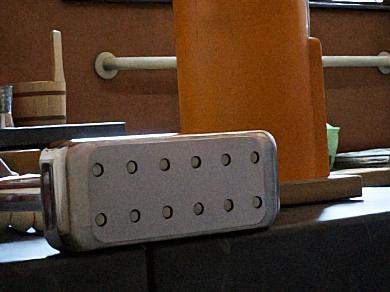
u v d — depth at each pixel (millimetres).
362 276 570
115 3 2808
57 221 460
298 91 693
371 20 3382
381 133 3392
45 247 502
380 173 2779
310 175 701
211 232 504
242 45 679
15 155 821
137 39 2847
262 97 680
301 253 544
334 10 3285
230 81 680
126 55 2824
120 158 473
